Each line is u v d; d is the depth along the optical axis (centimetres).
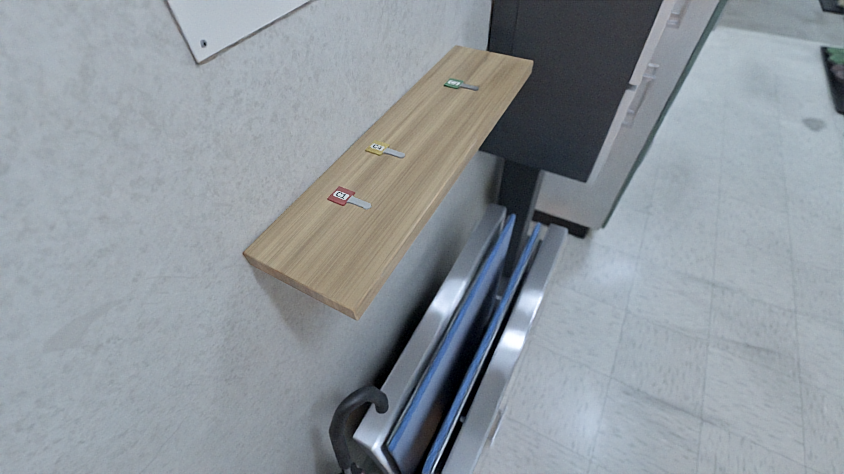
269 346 47.3
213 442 44.1
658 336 144.4
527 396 132.8
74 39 20.1
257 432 52.2
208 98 28.3
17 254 21.3
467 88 54.2
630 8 60.7
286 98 35.2
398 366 69.3
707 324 146.5
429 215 41.0
